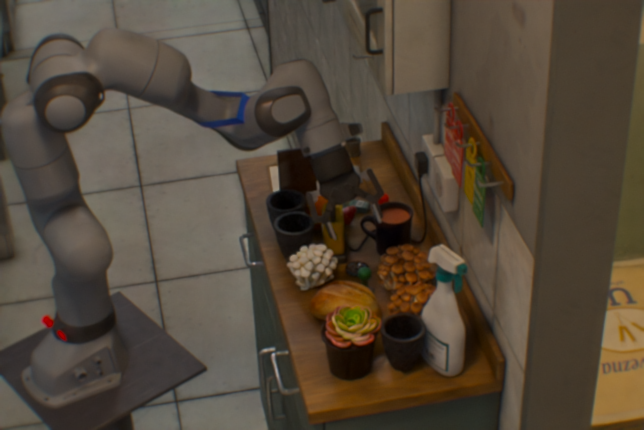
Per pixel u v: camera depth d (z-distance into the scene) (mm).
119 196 4592
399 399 2359
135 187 4639
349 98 3573
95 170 4747
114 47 2121
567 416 2282
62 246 2275
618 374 2661
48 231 2320
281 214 2723
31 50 5611
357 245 2763
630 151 2926
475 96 2325
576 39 1831
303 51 4287
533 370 2195
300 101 2289
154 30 5726
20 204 4572
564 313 2134
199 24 5759
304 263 2600
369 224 2828
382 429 2411
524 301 2200
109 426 2589
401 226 2651
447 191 2523
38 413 2435
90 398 2466
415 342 2355
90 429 2393
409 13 2384
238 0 5962
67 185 2254
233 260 4243
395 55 2429
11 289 4149
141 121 5041
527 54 1999
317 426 2373
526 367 2215
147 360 2557
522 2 1984
